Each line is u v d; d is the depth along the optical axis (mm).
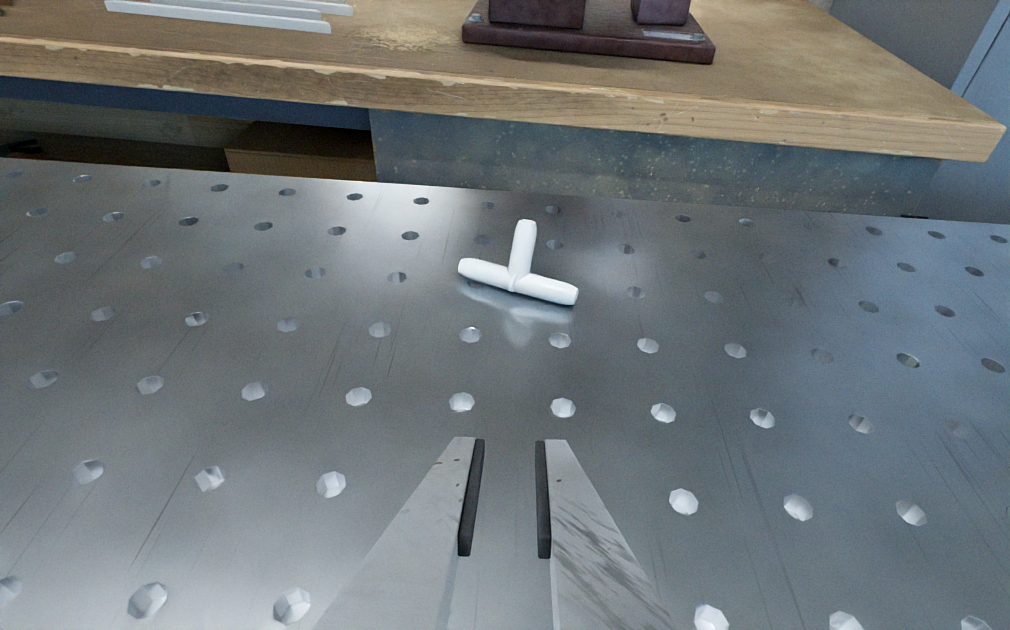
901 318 354
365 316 322
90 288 324
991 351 335
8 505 221
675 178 654
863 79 664
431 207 421
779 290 369
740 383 300
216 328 306
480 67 602
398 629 65
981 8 689
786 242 417
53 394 264
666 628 66
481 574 213
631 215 432
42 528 215
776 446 269
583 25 686
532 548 222
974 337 344
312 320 316
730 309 350
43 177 417
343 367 290
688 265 384
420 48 640
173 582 203
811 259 401
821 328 341
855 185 646
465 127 629
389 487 238
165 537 215
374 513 229
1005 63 706
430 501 92
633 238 407
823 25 883
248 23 665
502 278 340
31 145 1249
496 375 293
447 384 286
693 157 636
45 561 206
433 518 87
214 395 270
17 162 432
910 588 220
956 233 445
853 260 404
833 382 306
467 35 661
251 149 818
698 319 340
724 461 260
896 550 232
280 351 296
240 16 661
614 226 418
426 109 590
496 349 308
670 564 221
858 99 604
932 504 250
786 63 696
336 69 570
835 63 712
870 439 276
